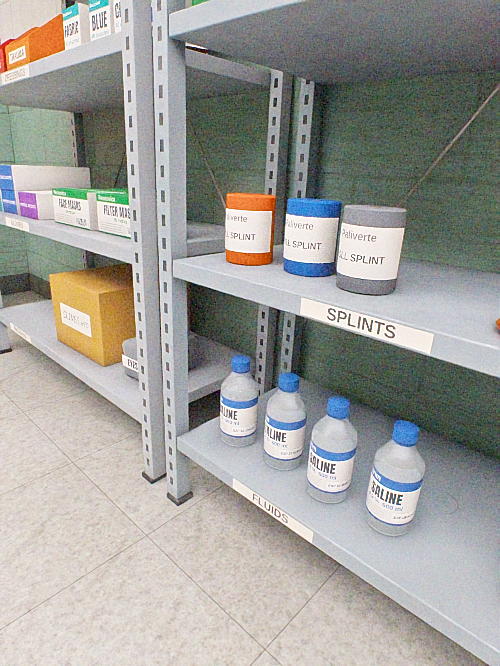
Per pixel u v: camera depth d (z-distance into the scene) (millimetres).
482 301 549
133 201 740
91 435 1105
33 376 1393
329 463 649
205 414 1228
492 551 600
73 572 727
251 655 613
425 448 831
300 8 463
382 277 540
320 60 676
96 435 1107
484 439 834
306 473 747
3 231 2137
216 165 1155
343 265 557
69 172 1280
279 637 640
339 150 900
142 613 665
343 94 863
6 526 811
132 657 602
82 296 1082
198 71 795
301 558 779
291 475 741
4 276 2197
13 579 706
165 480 960
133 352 1007
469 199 752
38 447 1047
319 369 1080
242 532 830
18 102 1277
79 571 730
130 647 615
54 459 1007
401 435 582
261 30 544
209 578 731
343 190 917
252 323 1204
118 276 1193
